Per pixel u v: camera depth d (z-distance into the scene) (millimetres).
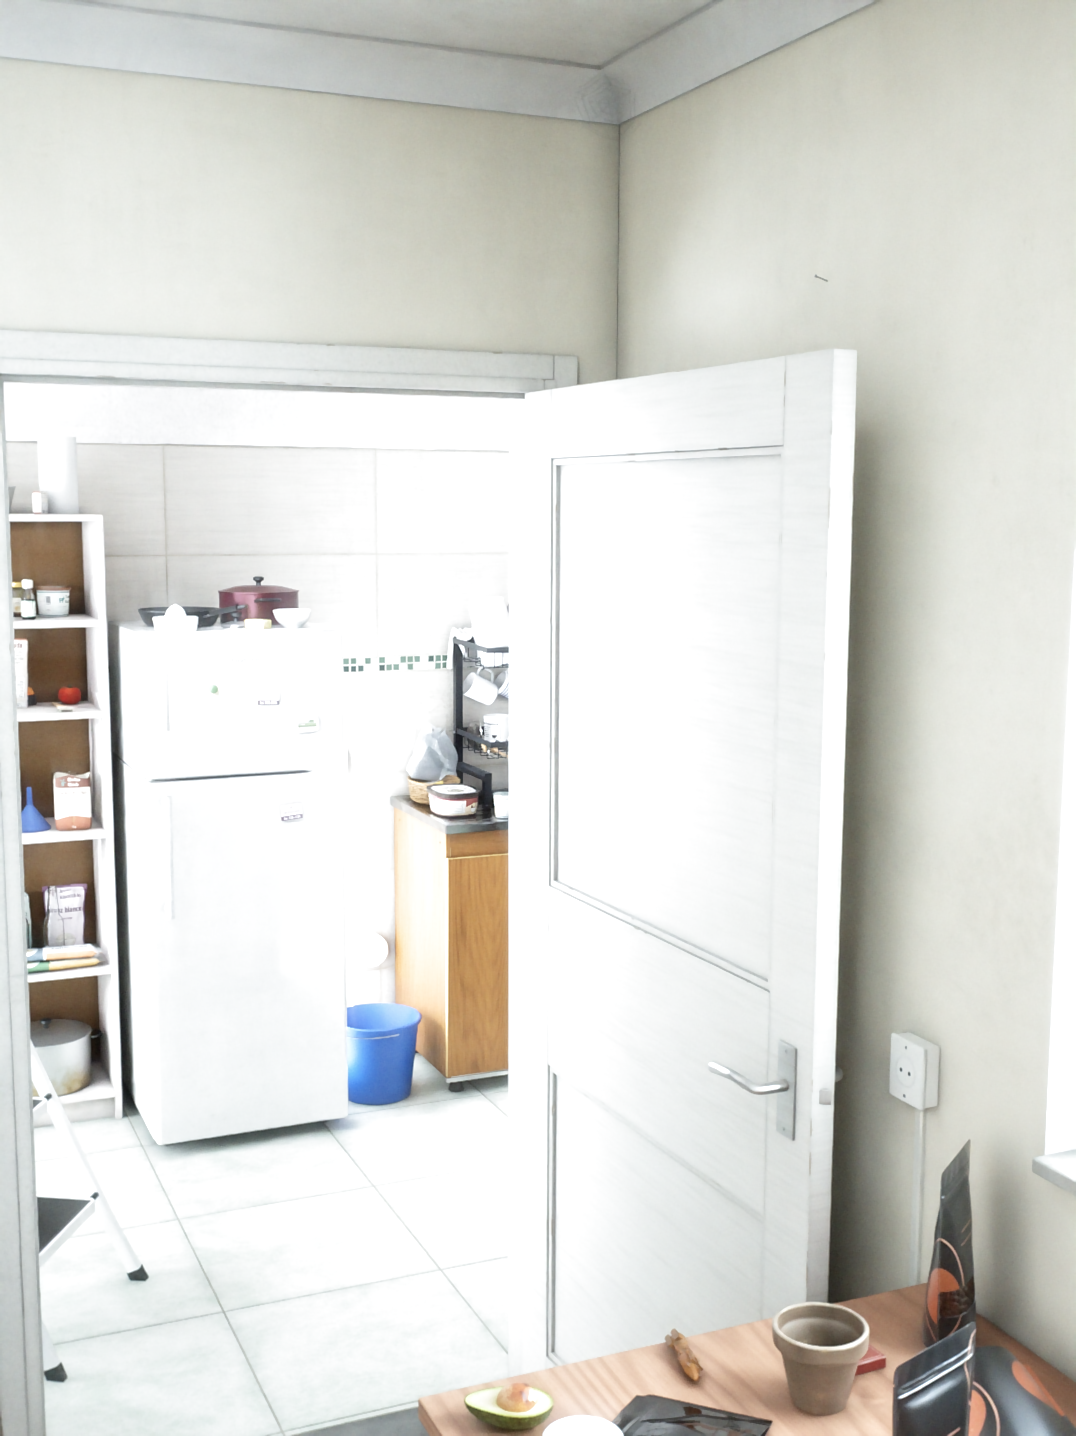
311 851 4622
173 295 2693
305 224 2765
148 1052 4612
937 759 2205
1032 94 1969
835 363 2098
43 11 2519
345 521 5215
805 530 2173
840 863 2205
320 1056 4713
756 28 2503
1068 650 1962
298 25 2627
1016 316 2015
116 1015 4817
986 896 2126
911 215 2197
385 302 2839
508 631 5112
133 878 4697
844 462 2124
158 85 2640
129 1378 3418
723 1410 1930
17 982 2722
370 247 2815
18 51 2544
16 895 2703
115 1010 4814
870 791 2353
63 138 2593
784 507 2215
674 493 2502
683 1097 2558
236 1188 4373
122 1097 5040
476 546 5407
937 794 2210
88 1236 4081
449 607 5397
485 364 2915
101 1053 5083
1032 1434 1820
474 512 5389
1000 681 2078
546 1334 3087
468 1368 3465
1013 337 2022
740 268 2609
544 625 2918
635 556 2625
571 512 2822
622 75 2869
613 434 2644
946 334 2142
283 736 4545
